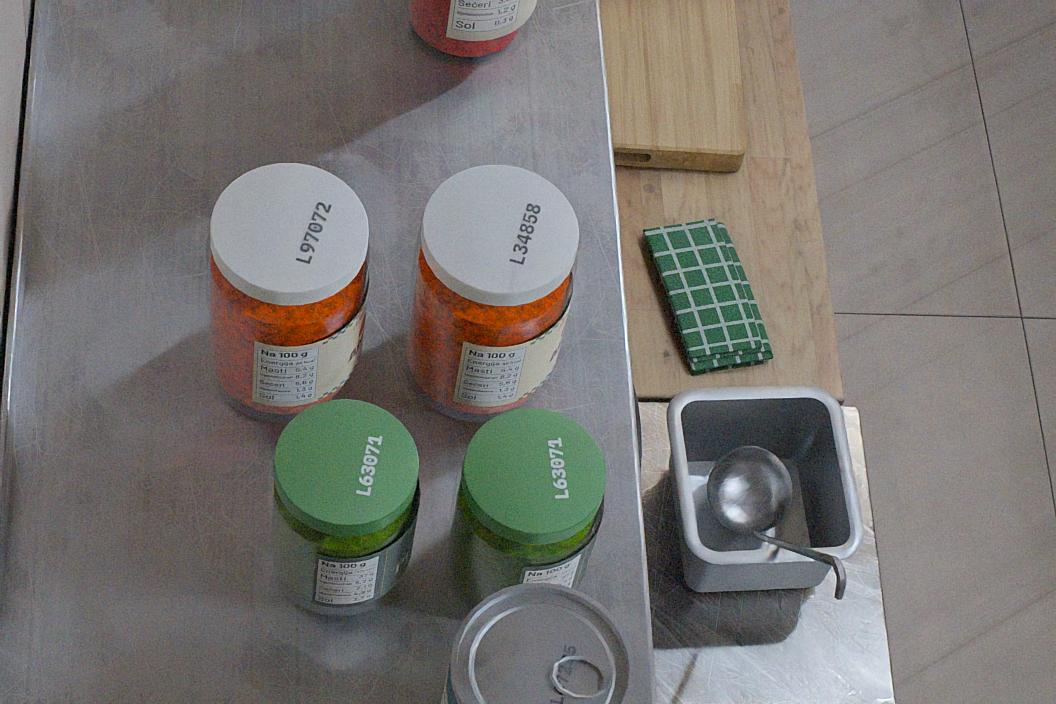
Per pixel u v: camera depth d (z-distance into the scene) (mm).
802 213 2353
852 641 2105
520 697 952
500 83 1252
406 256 1192
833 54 3578
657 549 2148
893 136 3500
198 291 1175
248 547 1102
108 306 1169
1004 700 3018
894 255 3385
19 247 1149
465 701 946
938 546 3136
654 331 2272
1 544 1074
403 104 1242
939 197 3443
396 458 1029
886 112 3523
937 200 3440
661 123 2361
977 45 3603
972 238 3407
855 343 3302
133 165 1214
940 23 3622
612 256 1197
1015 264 3387
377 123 1235
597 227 1206
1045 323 3334
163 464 1123
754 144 2396
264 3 1275
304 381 1104
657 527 2159
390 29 1269
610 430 1143
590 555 1069
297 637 1079
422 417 1143
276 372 1095
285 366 1090
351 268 1052
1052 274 3380
